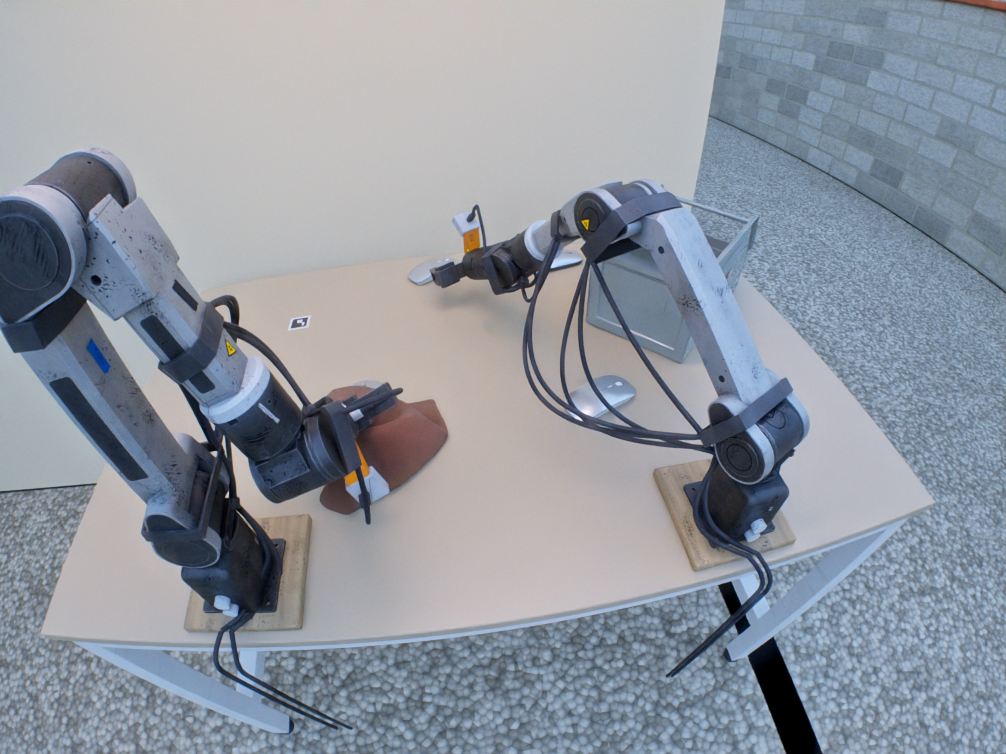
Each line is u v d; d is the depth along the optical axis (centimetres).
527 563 49.5
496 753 92.0
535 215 108.9
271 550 46.0
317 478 35.5
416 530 52.5
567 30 80.0
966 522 127.4
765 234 296.8
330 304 87.5
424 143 92.5
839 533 50.1
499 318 82.8
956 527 126.6
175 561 35.3
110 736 83.2
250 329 82.2
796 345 77.8
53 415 118.1
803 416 43.0
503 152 96.9
